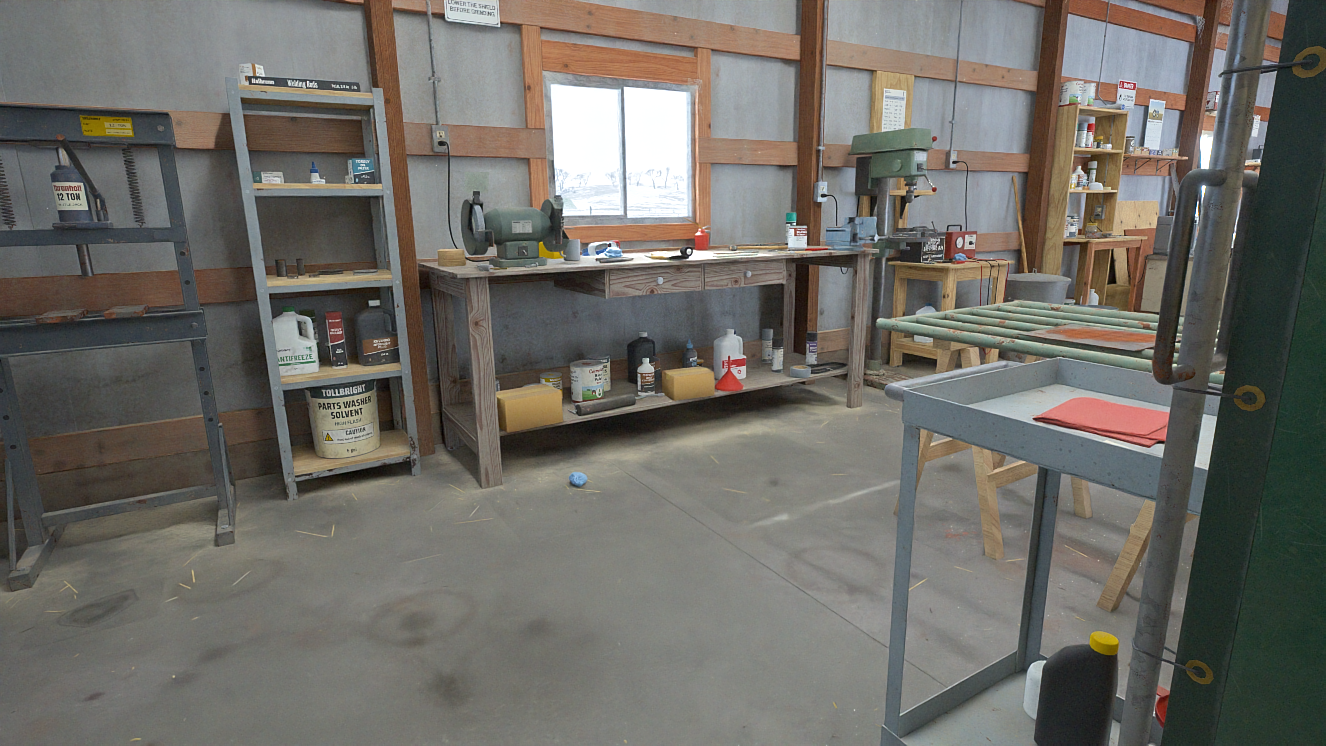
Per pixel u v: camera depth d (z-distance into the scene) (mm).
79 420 2703
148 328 2356
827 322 4713
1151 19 6016
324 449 2887
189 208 2761
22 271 2537
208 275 2802
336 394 2826
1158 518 543
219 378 2922
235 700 1632
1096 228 5950
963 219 5259
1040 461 878
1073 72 5637
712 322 4209
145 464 2809
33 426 2634
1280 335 470
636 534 2441
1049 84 5274
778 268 3461
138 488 2811
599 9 3442
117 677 1719
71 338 2255
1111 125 5733
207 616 1976
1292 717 493
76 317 2214
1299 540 477
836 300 4720
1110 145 5685
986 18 4979
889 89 4559
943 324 2323
